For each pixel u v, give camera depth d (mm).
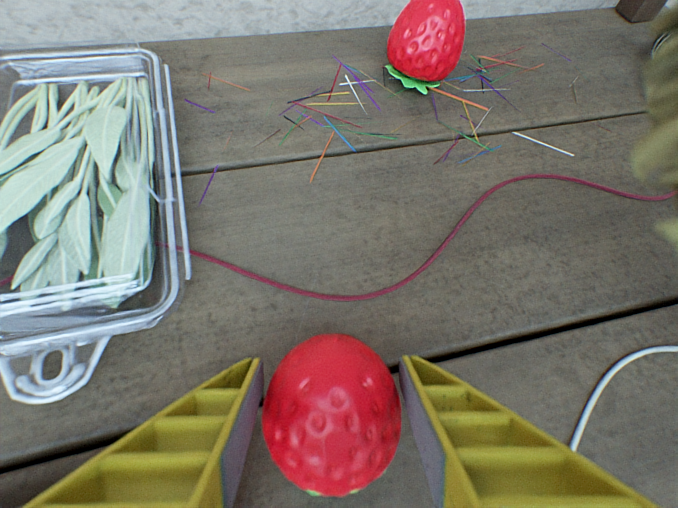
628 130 283
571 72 315
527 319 199
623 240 230
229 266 200
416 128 268
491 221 231
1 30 297
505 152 262
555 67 317
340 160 247
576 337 196
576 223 235
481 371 184
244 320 188
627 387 185
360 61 303
